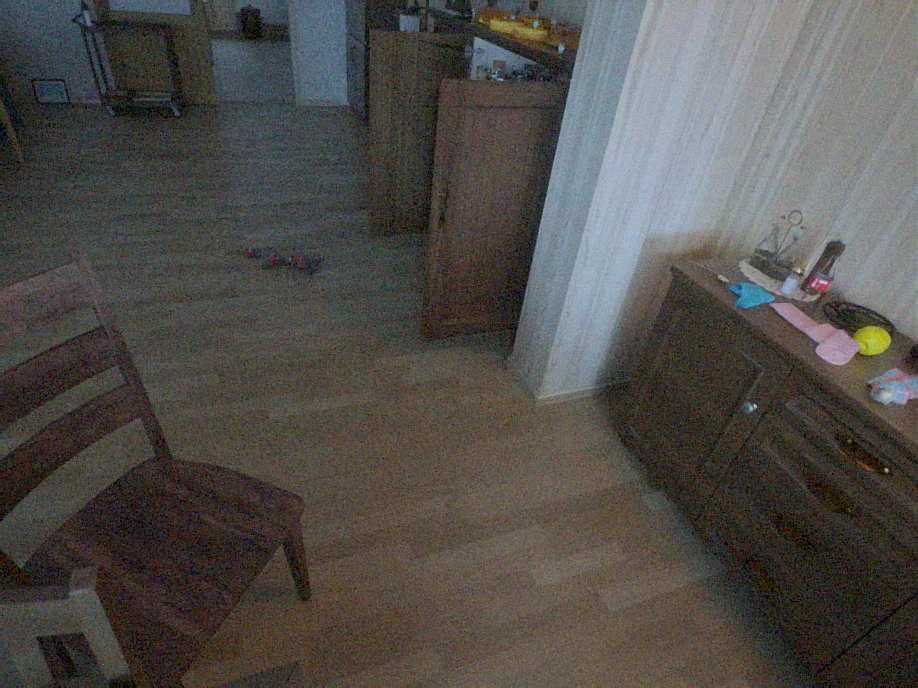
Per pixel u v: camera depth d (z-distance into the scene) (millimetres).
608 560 1783
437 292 2278
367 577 1659
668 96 1648
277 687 731
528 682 1461
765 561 1575
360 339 2636
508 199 2129
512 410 2326
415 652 1496
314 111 5902
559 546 1809
